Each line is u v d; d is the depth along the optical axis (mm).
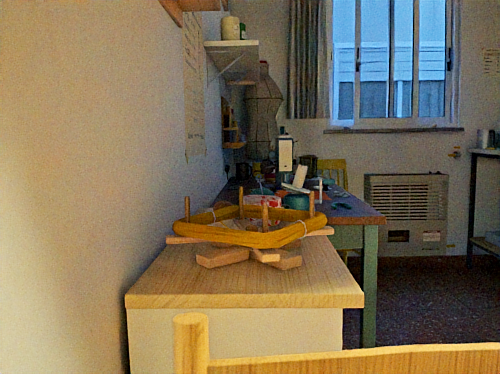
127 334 666
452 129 3095
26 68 385
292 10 2892
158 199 875
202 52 1569
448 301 2576
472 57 3060
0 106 345
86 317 512
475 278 2964
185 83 1204
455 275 3042
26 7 382
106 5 592
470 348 348
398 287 2836
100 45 570
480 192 3174
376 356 345
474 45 3050
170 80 1011
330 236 1391
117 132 633
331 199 1701
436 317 2357
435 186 3005
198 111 1445
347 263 3257
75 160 489
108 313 586
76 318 484
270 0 3058
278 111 3149
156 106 871
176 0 1019
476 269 3159
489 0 3008
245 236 666
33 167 397
